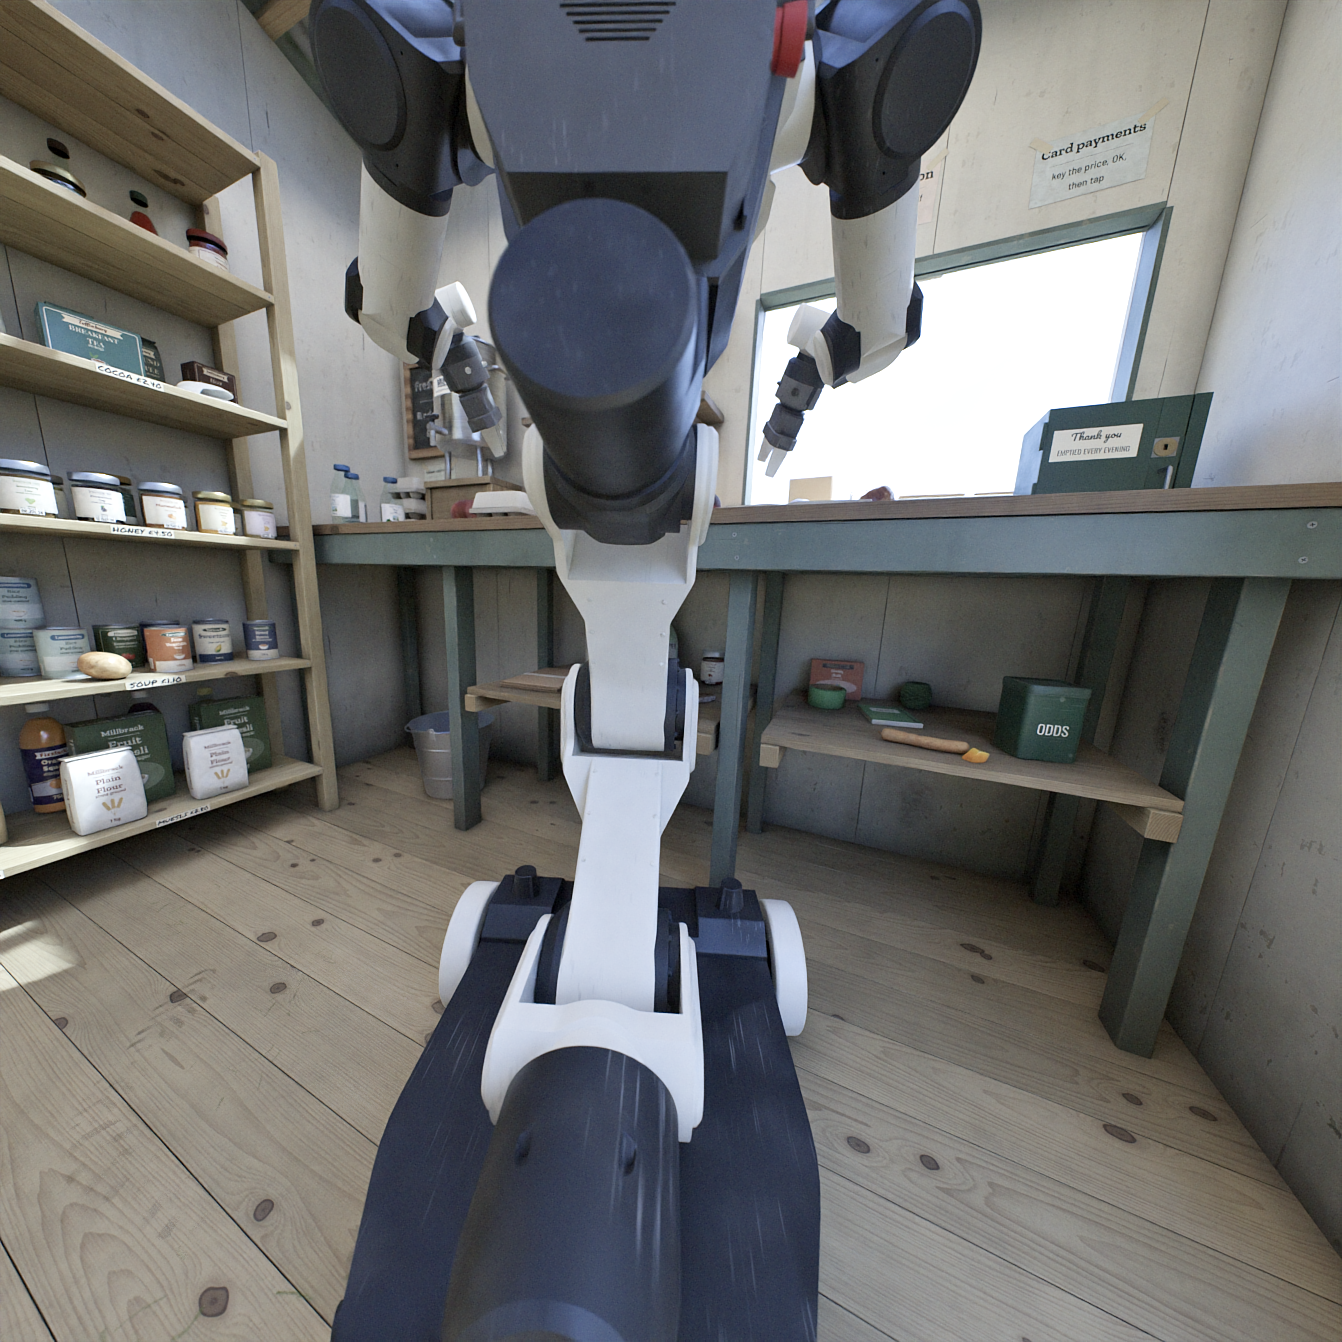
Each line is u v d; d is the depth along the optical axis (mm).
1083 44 942
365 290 594
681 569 525
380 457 1814
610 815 602
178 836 1291
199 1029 747
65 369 919
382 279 574
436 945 936
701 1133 482
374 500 1811
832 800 1391
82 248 1002
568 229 237
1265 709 706
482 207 1576
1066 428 860
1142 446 822
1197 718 680
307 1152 592
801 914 1065
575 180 312
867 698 1291
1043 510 665
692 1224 412
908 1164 602
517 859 1240
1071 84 957
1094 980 908
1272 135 829
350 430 1700
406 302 599
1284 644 688
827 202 1165
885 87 382
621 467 310
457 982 718
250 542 1191
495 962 690
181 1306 464
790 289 1228
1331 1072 560
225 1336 447
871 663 1288
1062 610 1096
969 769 783
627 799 614
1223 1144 637
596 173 307
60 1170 565
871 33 384
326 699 1412
